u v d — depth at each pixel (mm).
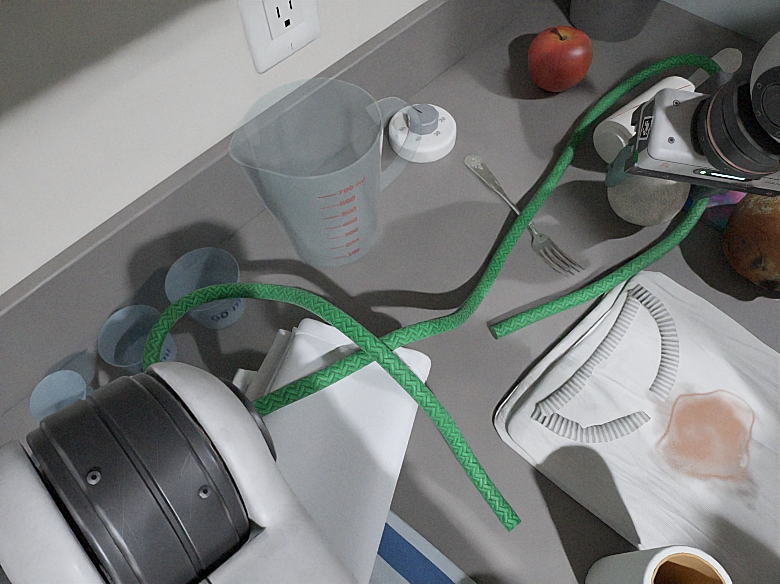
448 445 395
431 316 449
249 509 153
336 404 345
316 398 345
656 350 415
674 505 356
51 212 362
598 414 386
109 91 342
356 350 364
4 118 303
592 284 445
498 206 506
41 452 133
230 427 149
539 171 526
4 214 337
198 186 427
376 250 484
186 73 377
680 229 471
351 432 334
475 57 617
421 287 463
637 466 371
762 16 604
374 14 486
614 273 445
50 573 119
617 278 443
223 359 434
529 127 557
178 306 392
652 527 349
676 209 447
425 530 366
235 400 160
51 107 320
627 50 618
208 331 447
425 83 589
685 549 266
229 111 428
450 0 530
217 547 143
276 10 394
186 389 151
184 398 150
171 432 140
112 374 430
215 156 425
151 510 131
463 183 521
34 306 376
